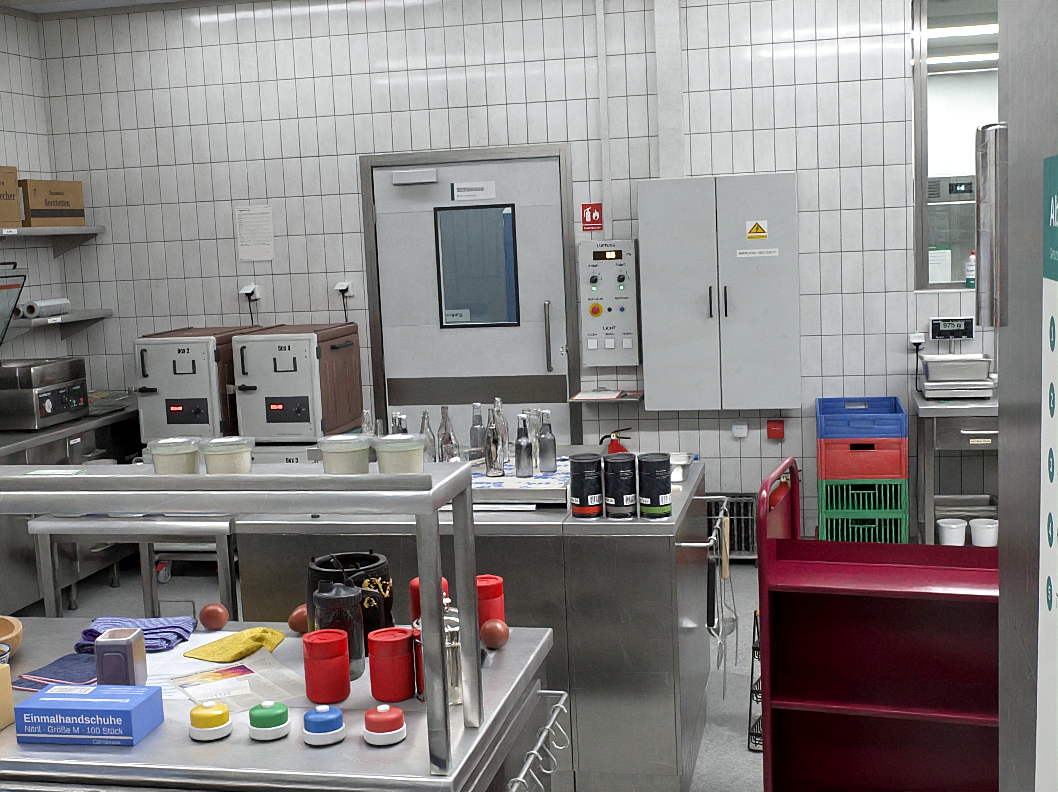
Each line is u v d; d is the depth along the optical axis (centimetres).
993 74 939.7
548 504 416.0
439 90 702.7
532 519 396.4
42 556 430.9
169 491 217.0
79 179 753.7
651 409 679.0
